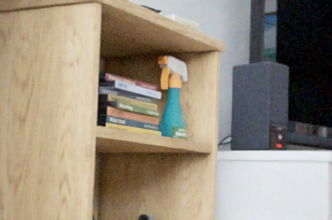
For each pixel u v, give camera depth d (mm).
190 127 1681
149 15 1411
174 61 1639
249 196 1907
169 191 1690
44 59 1318
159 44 1627
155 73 1740
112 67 1799
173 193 1685
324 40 2410
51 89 1304
